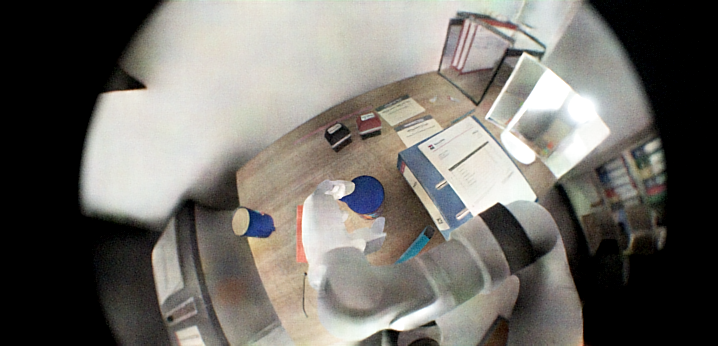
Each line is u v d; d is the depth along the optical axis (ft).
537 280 0.257
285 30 0.701
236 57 0.661
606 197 1.598
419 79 1.701
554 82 0.588
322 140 1.543
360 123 1.269
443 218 1.027
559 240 0.267
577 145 0.709
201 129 0.914
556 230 0.276
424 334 0.989
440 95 1.597
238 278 1.152
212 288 0.815
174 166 0.909
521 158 1.275
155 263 0.730
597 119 0.428
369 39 1.097
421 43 1.312
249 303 1.098
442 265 0.351
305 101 1.452
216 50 0.507
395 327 0.324
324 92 1.475
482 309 2.937
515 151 1.315
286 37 0.759
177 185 1.076
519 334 0.210
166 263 0.713
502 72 1.378
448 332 2.891
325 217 0.476
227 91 0.841
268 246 1.304
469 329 2.834
